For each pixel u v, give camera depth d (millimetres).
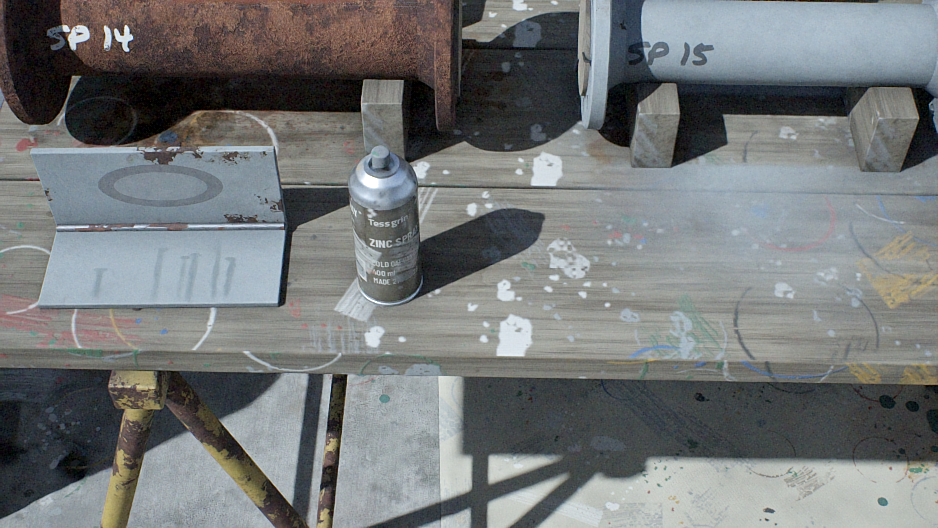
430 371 1271
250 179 1293
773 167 1410
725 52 1341
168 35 1326
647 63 1349
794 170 1407
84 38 1328
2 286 1304
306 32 1322
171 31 1324
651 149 1388
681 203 1378
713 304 1290
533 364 1258
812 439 2079
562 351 1253
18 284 1305
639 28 1339
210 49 1333
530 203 1378
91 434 2085
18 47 1309
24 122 1370
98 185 1296
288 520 1569
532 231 1352
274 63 1344
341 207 1374
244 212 1330
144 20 1322
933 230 1354
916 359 1247
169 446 2071
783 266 1322
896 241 1344
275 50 1332
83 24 1324
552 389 2142
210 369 1277
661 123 1358
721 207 1372
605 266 1321
